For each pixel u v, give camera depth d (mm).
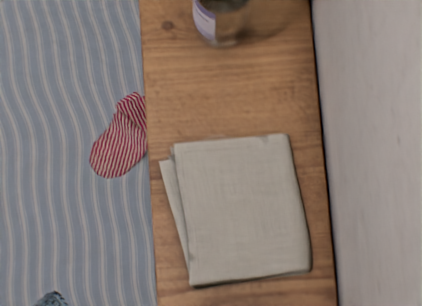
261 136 1137
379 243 862
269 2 1178
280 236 1116
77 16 1731
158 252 1122
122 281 1648
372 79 844
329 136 1111
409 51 703
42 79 1709
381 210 843
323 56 1115
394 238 798
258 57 1166
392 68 762
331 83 1070
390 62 768
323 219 1132
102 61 1717
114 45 1722
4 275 1647
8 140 1689
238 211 1122
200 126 1150
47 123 1695
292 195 1124
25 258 1653
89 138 1691
